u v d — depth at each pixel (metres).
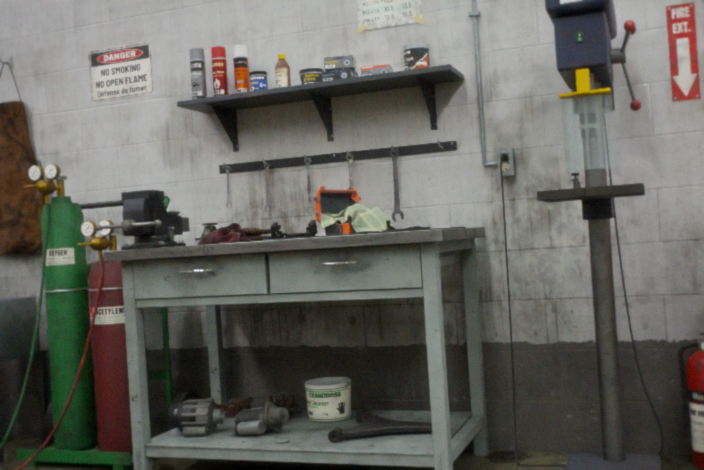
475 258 3.238
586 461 2.873
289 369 3.599
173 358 3.804
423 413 3.285
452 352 3.344
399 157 3.410
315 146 3.541
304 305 3.570
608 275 2.850
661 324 3.064
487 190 3.285
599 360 2.869
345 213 3.114
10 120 4.047
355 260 2.750
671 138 3.043
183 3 3.759
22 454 3.484
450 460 2.668
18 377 4.121
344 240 2.709
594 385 3.151
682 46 3.023
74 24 3.972
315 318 3.553
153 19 3.816
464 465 3.096
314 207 3.503
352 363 3.496
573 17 2.599
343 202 3.311
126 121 3.876
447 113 3.337
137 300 3.064
